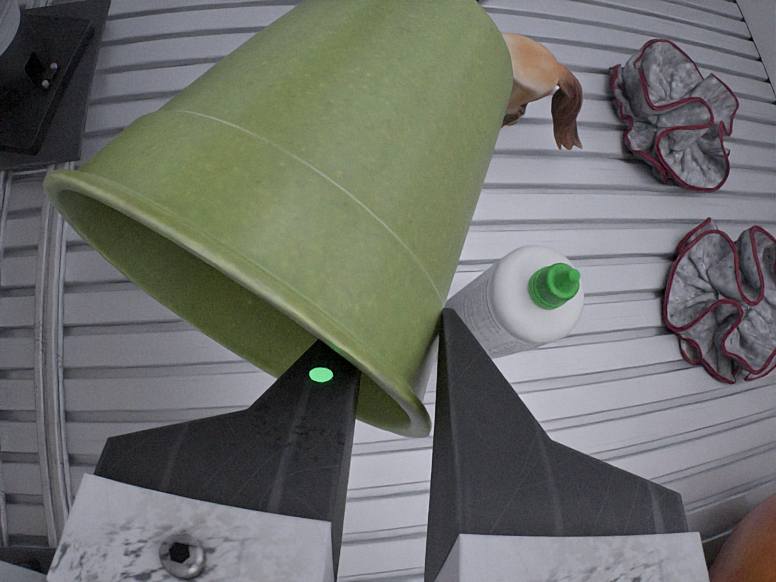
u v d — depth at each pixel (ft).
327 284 0.304
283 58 0.367
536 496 0.242
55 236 1.247
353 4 0.411
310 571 0.200
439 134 0.396
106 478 0.226
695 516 1.443
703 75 1.862
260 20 1.565
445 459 0.290
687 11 1.947
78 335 1.268
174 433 0.254
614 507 0.238
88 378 1.251
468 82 0.430
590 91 1.717
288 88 0.348
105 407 1.241
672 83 1.719
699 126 1.565
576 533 0.228
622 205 1.632
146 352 1.293
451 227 0.412
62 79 1.278
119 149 0.321
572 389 1.465
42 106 1.245
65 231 1.301
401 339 0.346
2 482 1.123
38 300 1.203
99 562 0.187
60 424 1.182
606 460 1.445
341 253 0.314
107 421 1.262
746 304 1.590
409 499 1.325
